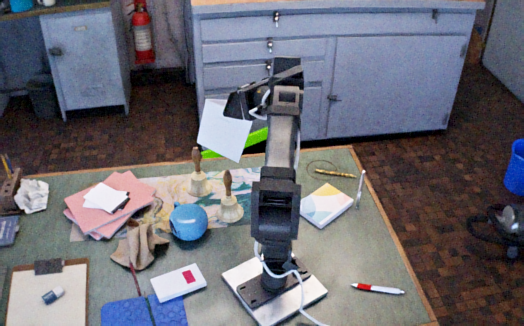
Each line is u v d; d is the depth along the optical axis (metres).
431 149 3.098
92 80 3.092
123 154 2.982
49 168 2.853
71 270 1.193
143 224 1.218
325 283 1.198
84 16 2.806
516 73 3.654
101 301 1.128
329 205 1.397
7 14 2.686
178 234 1.273
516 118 3.446
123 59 3.271
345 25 2.566
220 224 1.351
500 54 3.839
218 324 1.095
